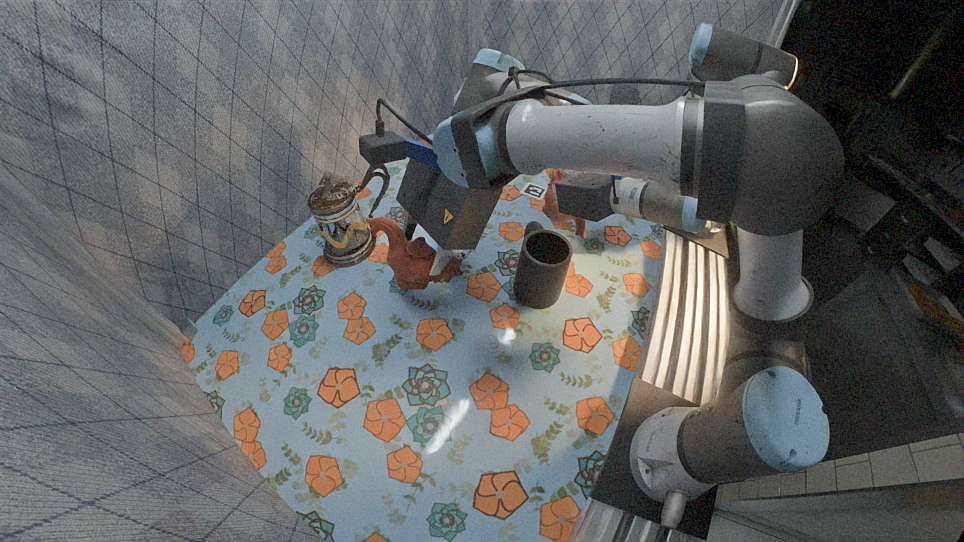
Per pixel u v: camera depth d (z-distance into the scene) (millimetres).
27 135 146
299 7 394
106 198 257
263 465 317
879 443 315
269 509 241
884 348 467
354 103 639
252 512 210
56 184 191
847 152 1880
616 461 302
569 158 191
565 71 825
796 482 482
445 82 895
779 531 649
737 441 164
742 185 110
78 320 178
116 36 189
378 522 288
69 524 60
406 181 420
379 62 636
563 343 469
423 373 436
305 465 328
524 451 358
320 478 318
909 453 247
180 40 262
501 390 419
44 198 182
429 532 284
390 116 766
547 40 779
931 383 293
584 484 321
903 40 1461
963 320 342
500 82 299
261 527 198
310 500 296
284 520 243
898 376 396
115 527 80
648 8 561
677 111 128
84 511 71
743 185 110
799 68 2574
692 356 397
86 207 234
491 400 409
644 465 277
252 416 364
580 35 717
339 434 364
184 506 141
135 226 311
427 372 437
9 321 95
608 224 662
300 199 628
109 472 104
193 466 195
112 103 221
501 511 304
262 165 502
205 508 159
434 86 860
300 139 557
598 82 215
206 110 352
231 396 380
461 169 237
